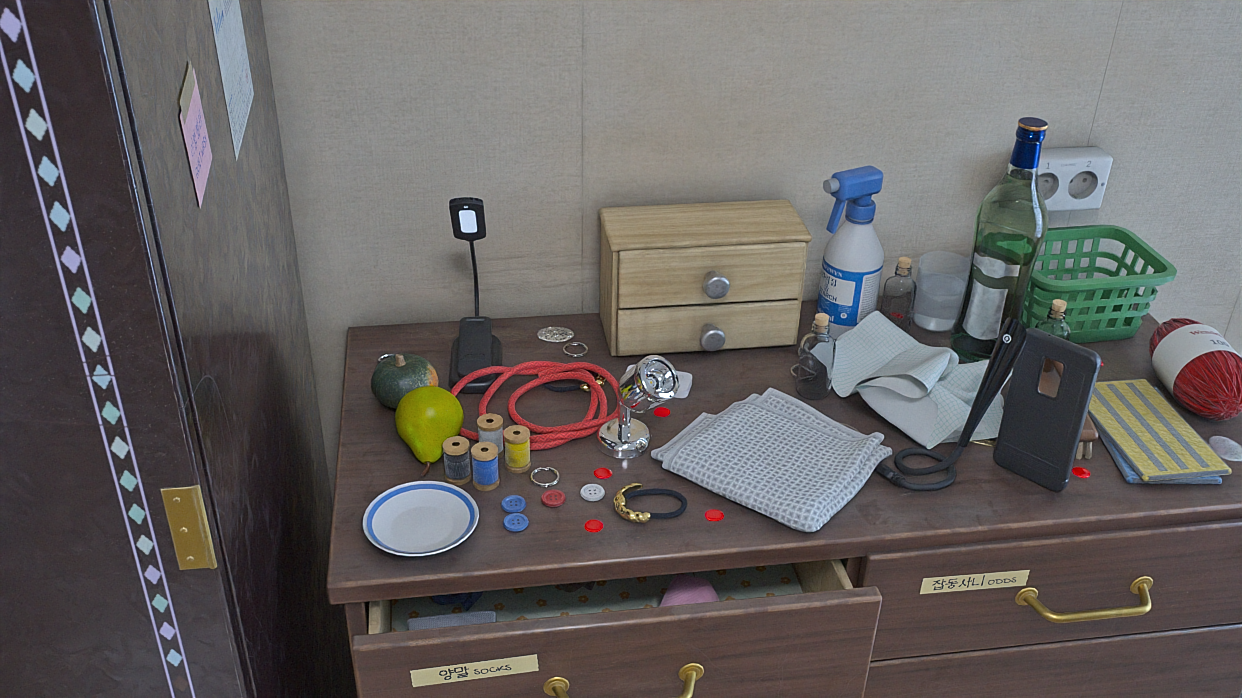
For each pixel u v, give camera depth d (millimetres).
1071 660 1278
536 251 1449
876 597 1101
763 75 1372
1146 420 1299
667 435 1277
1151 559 1211
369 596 1083
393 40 1284
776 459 1209
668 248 1336
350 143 1338
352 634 1121
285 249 1294
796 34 1351
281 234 1270
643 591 1280
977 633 1231
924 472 1204
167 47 790
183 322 785
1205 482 1224
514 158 1379
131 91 690
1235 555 1228
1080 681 1300
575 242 1451
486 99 1336
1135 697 1331
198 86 883
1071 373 1139
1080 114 1465
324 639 1416
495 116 1348
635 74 1347
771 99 1390
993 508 1186
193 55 872
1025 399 1187
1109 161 1462
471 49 1302
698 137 1401
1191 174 1538
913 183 1480
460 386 1319
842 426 1271
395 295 1451
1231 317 1678
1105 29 1408
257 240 1109
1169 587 1239
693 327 1390
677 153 1408
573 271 1472
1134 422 1295
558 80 1337
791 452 1220
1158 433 1279
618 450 1235
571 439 1263
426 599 1262
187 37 855
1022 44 1402
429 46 1293
